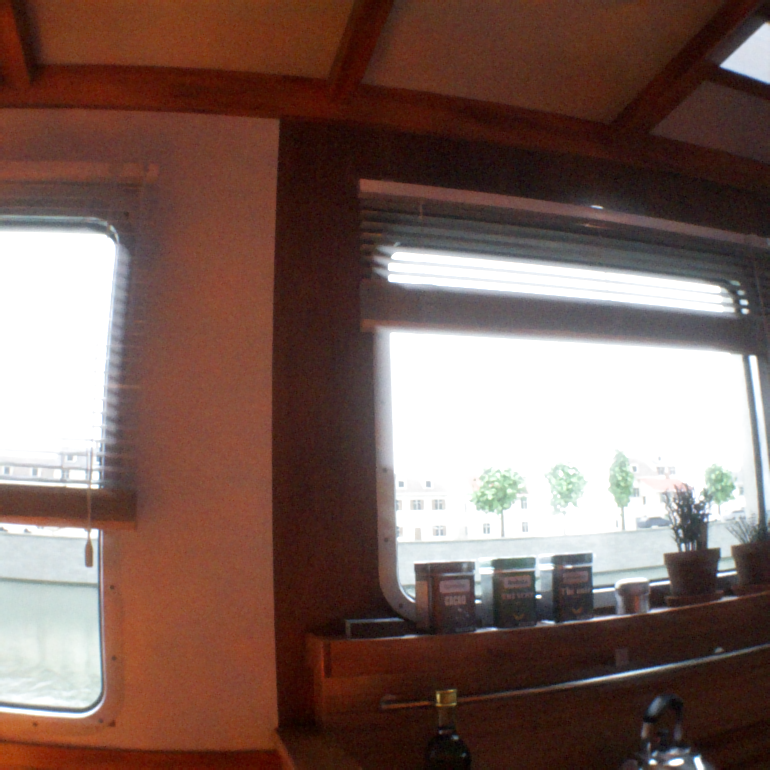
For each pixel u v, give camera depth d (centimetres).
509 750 108.7
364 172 137.1
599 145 151.6
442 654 103.4
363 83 140.1
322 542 118.1
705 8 114.0
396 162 139.4
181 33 121.3
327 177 134.9
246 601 112.6
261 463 118.9
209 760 103.2
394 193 131.3
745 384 152.8
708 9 114.2
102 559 108.0
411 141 141.6
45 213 119.1
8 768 94.8
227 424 119.0
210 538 113.7
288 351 124.7
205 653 108.8
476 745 107.6
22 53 112.1
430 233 133.7
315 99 136.3
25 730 97.2
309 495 119.6
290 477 119.5
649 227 145.0
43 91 122.7
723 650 122.5
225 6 115.4
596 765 111.4
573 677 114.5
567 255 138.7
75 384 109.5
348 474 122.1
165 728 103.8
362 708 105.1
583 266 138.4
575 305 135.4
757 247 153.1
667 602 124.5
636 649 118.6
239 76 133.6
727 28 112.0
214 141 131.0
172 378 118.5
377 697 106.1
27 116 122.8
